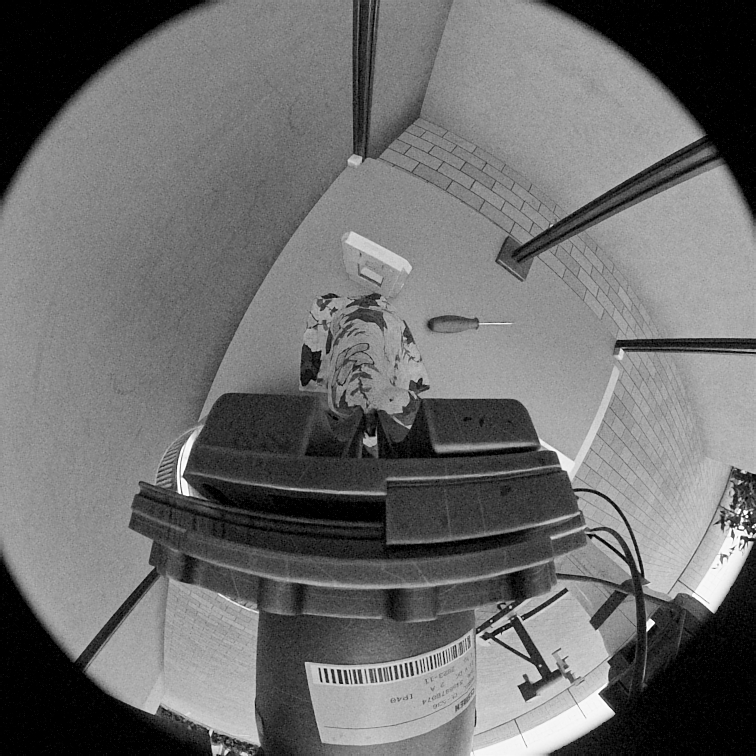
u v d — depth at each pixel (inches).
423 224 14.57
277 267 14.36
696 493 61.43
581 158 27.74
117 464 19.36
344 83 16.85
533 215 44.49
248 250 27.83
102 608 13.70
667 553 64.03
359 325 10.01
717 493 71.55
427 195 14.41
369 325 10.18
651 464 52.65
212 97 8.16
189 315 23.94
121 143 5.40
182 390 29.61
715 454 47.82
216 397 14.74
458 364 15.33
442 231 14.66
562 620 57.34
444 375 15.34
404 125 39.31
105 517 17.61
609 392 16.35
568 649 63.68
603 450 49.92
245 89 9.62
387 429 4.01
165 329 20.97
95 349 12.51
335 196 14.15
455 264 14.87
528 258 13.39
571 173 33.16
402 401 6.16
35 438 7.10
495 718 80.86
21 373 5.35
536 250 12.31
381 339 10.44
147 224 12.02
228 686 54.38
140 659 24.15
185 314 23.14
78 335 10.22
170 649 50.73
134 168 7.70
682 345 8.83
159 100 5.13
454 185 43.29
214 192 16.39
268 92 11.55
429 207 14.49
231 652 50.70
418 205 14.45
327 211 14.22
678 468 55.38
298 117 17.20
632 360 48.66
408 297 14.89
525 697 19.45
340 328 10.94
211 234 19.88
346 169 14.00
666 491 55.60
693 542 73.17
